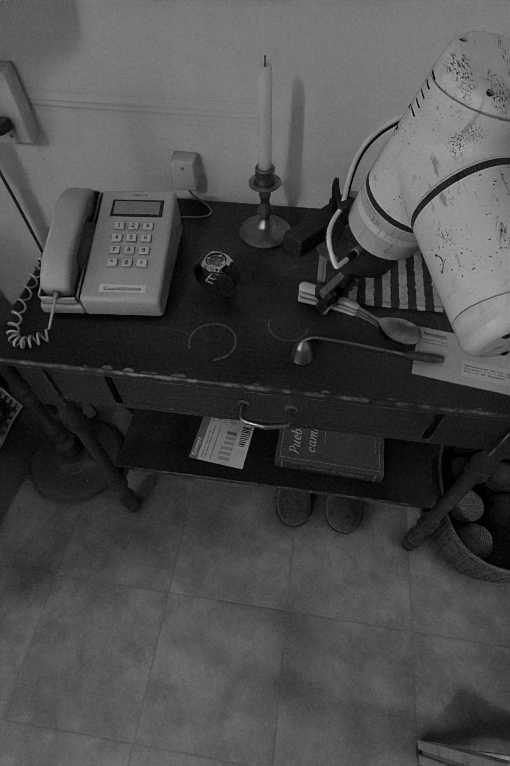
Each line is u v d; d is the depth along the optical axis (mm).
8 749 1014
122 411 1491
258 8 641
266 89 624
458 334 398
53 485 1320
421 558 1218
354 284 610
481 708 1037
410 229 477
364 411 689
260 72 610
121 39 697
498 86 361
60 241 690
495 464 779
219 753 1001
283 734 1017
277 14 644
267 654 1102
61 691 1070
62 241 690
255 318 708
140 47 702
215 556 1230
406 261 769
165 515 1295
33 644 1124
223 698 1055
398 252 516
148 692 1065
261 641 1117
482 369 644
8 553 1247
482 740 1006
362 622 1136
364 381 638
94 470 1341
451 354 660
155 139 815
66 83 761
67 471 1332
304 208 861
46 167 894
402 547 1234
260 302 727
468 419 675
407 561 1214
